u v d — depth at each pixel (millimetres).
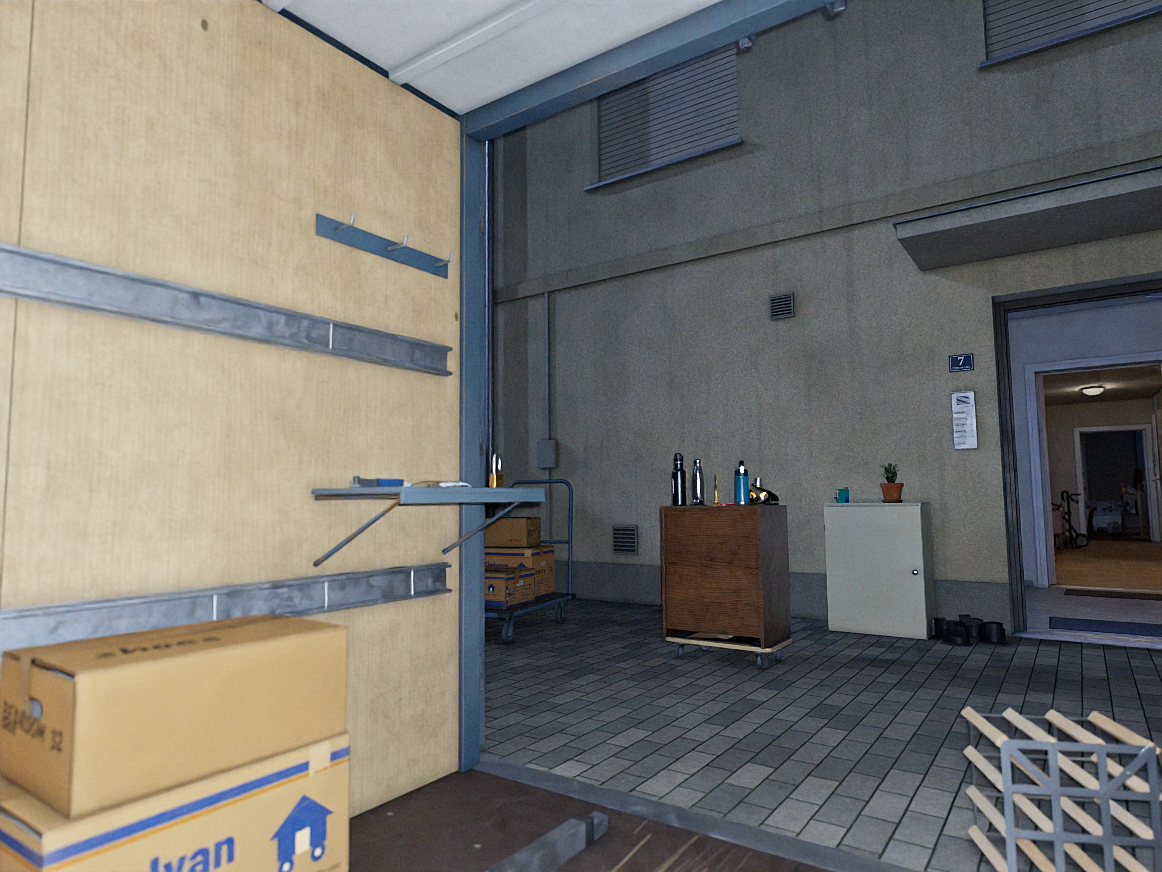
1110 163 4190
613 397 6123
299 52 1952
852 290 5023
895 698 3047
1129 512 14027
